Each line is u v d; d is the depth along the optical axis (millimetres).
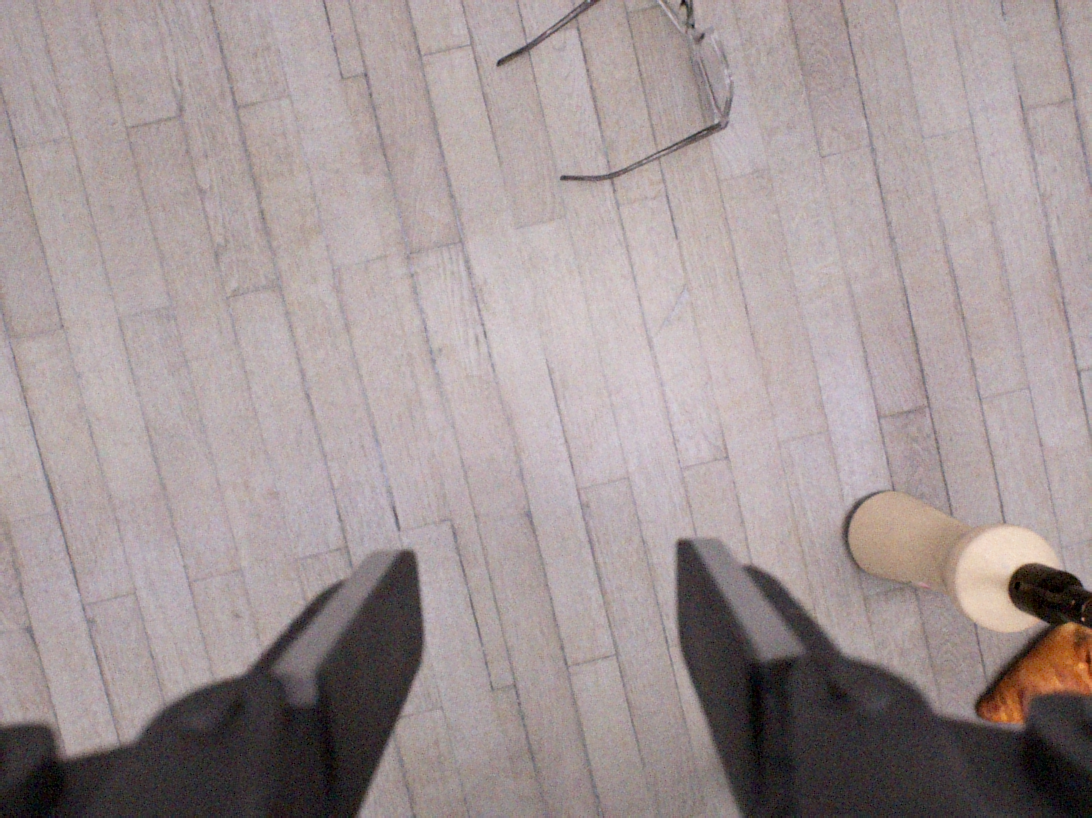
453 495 445
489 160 438
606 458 447
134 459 437
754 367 448
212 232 434
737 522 451
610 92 439
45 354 433
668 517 450
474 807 452
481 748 451
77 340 433
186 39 429
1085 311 454
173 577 441
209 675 444
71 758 54
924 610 458
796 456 451
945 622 458
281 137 433
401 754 450
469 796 452
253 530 441
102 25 427
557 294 442
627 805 456
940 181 448
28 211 430
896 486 454
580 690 452
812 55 442
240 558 442
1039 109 448
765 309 447
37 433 435
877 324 450
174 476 438
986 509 457
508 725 451
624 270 443
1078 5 447
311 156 434
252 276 436
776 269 446
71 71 428
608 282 443
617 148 440
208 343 436
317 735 60
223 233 434
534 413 444
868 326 450
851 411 451
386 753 449
